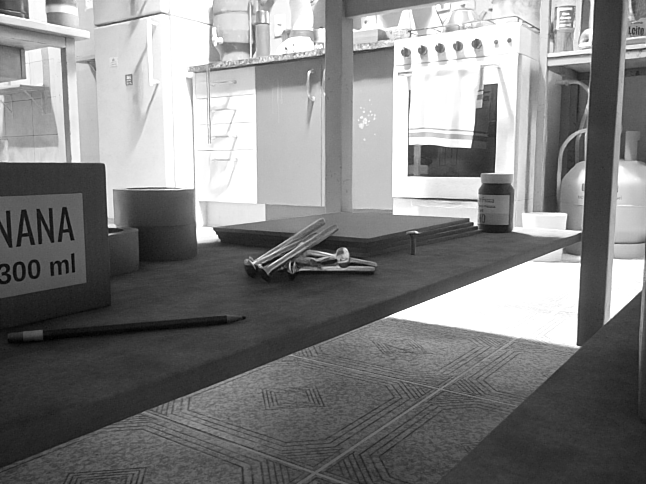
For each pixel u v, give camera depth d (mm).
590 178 1163
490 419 859
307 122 2989
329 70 1477
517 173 2351
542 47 2316
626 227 2293
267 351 458
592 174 1160
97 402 342
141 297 606
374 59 2742
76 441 790
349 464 729
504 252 920
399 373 1049
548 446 285
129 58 3434
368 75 2768
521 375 1039
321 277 714
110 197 3660
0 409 328
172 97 3358
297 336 486
